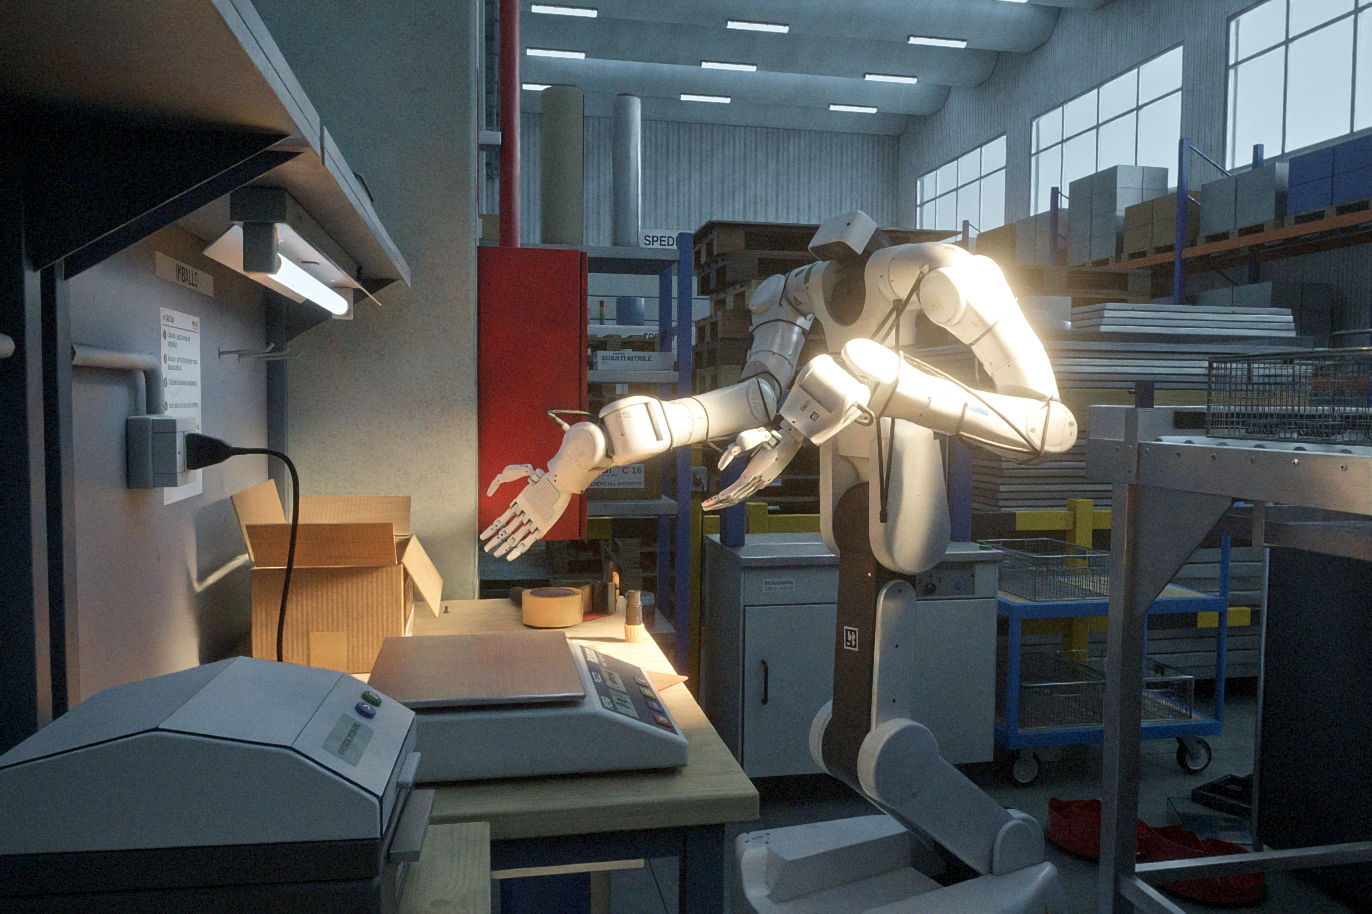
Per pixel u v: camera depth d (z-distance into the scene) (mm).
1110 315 4172
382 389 1908
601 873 1951
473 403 1946
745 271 5260
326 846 642
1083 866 2760
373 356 1901
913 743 1809
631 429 1624
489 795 977
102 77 689
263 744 642
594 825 961
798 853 1982
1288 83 11874
